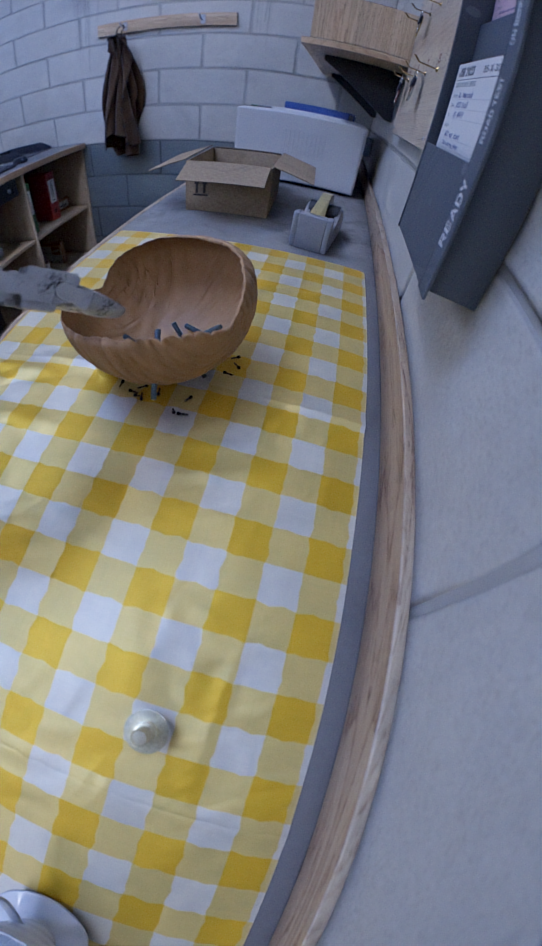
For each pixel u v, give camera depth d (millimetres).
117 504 326
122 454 348
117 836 211
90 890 185
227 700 262
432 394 289
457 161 132
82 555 304
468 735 135
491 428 188
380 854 150
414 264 228
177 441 357
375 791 185
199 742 248
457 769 131
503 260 165
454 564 204
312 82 800
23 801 214
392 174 524
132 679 265
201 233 578
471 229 155
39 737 239
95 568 300
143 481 336
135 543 311
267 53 689
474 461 204
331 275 525
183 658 274
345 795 201
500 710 121
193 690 265
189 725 253
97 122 1131
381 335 443
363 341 446
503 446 172
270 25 526
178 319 408
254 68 783
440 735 157
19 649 267
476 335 213
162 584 298
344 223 669
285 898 191
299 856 209
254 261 528
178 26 562
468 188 122
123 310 224
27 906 161
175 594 295
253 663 275
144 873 198
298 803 229
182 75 859
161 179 1474
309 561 312
